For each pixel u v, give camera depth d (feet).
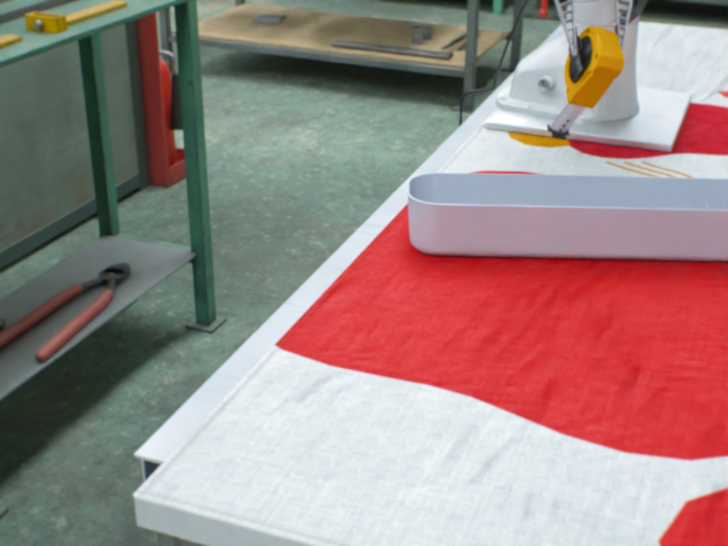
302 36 16.016
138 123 11.696
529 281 3.808
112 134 11.300
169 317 9.329
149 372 8.502
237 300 9.630
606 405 3.087
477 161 4.922
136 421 7.880
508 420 3.013
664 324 3.530
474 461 2.837
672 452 2.882
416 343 3.400
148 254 8.823
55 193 10.596
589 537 2.566
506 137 5.234
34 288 8.247
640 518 2.632
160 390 8.265
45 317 7.828
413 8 20.691
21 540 6.684
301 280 10.007
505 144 5.140
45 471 7.324
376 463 2.825
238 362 3.303
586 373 3.246
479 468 2.809
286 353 3.336
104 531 6.769
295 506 2.660
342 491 2.716
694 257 3.932
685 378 3.225
